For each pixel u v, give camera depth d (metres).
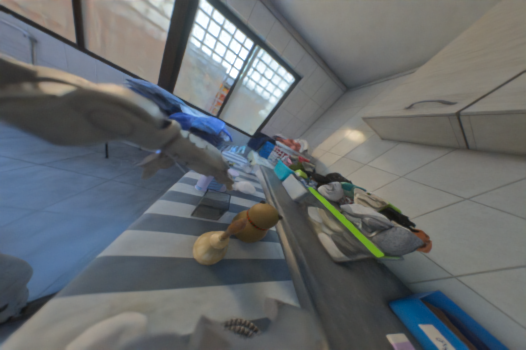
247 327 0.182
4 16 0.841
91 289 0.148
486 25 0.412
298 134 1.680
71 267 0.543
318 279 0.268
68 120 0.089
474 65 0.381
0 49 0.897
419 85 0.486
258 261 0.283
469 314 0.324
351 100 1.214
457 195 0.436
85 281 0.151
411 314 0.268
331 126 1.252
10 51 0.945
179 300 0.173
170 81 1.232
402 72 0.890
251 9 0.928
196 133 1.102
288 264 0.344
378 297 0.308
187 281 0.195
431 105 0.417
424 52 0.728
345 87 1.341
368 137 0.843
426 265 0.411
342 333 0.198
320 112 1.508
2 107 0.073
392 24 0.685
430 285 0.387
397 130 0.588
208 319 0.112
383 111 0.554
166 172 1.414
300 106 1.436
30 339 0.111
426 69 0.497
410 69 0.850
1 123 0.973
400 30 0.692
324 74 1.251
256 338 0.067
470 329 0.305
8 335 0.379
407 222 0.282
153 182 1.191
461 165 0.463
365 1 0.656
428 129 0.477
